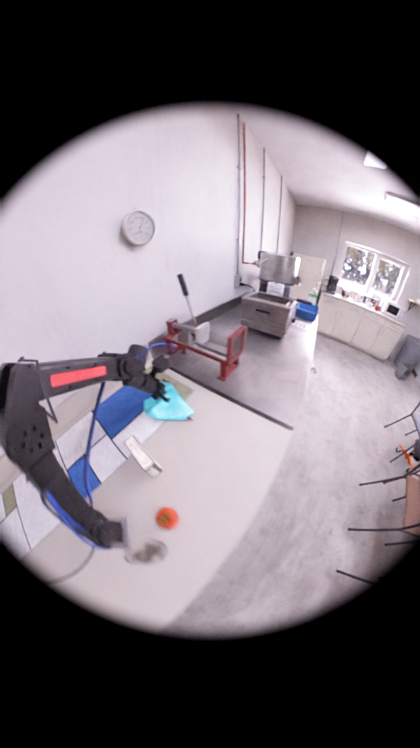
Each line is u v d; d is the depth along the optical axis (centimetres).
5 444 7.7
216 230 78.1
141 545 23.1
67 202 20.7
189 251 71.2
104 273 44.1
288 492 94.5
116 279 49.1
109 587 12.6
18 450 8.4
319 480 96.8
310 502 85.0
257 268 149.3
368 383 174.3
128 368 33.2
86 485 19.6
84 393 53.4
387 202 56.8
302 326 108.1
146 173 31.4
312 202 155.9
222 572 54.2
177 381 67.1
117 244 42.1
